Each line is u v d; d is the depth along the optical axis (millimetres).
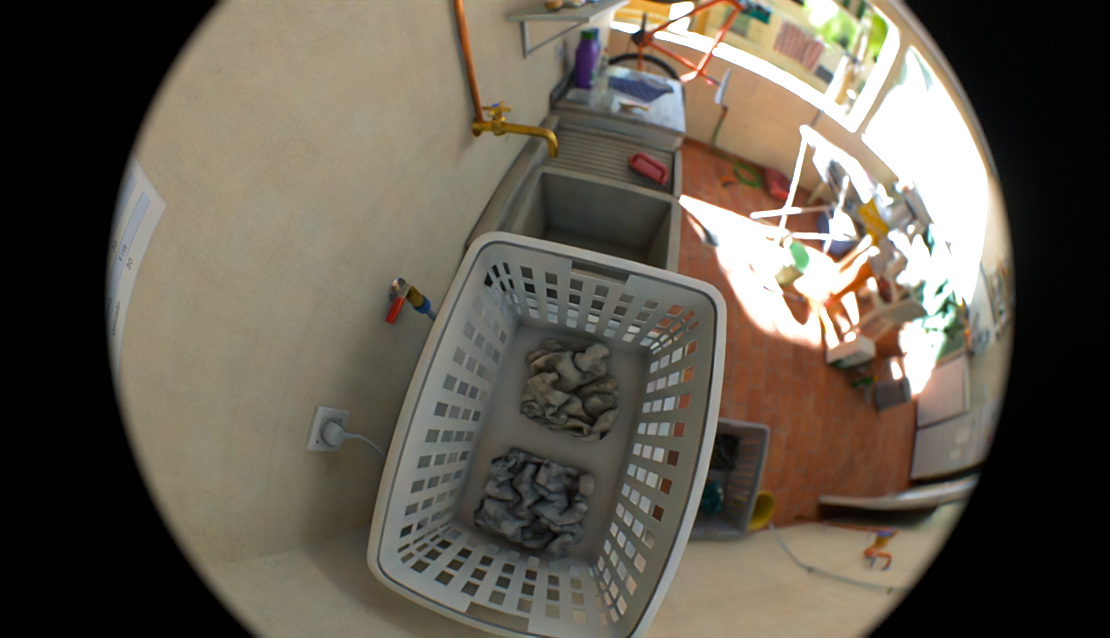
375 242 389
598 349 522
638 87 1057
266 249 194
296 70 131
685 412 360
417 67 311
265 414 204
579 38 985
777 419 1262
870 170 1374
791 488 1059
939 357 845
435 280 611
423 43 290
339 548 277
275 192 184
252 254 175
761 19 877
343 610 128
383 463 502
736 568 539
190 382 88
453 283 381
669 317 460
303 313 271
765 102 1559
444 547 492
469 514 451
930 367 973
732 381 1381
